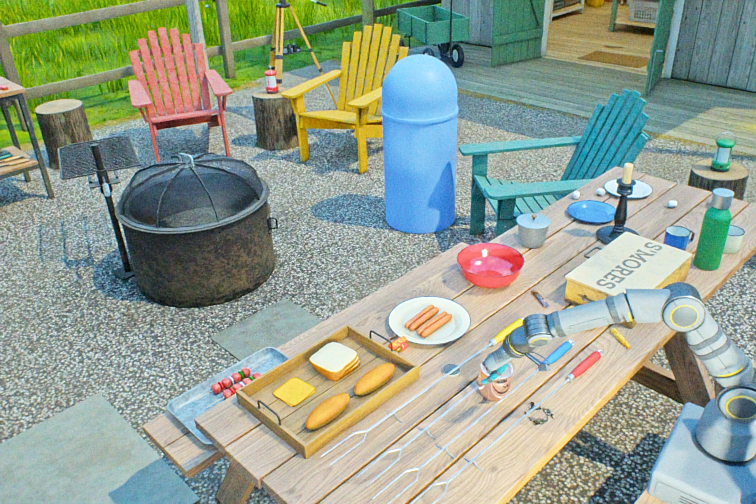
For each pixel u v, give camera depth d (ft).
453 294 7.450
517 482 5.159
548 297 7.328
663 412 9.153
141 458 8.757
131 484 8.386
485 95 22.019
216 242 11.304
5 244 14.165
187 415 7.370
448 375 6.234
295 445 5.481
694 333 4.742
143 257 11.516
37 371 10.434
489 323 6.954
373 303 9.153
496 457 5.379
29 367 10.527
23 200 16.104
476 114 20.386
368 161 17.431
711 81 21.922
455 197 15.339
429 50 24.482
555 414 5.773
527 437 5.554
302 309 11.603
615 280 6.988
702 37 21.599
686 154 17.032
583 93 21.797
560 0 31.897
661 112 19.886
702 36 21.588
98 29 32.829
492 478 5.197
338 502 5.057
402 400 5.997
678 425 5.406
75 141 17.601
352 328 6.723
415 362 6.454
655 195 9.442
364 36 17.780
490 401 5.946
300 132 17.131
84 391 9.982
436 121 12.699
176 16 33.603
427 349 6.621
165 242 11.146
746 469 4.992
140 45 18.145
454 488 5.127
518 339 5.175
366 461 5.398
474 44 28.202
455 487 5.135
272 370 6.200
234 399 6.092
